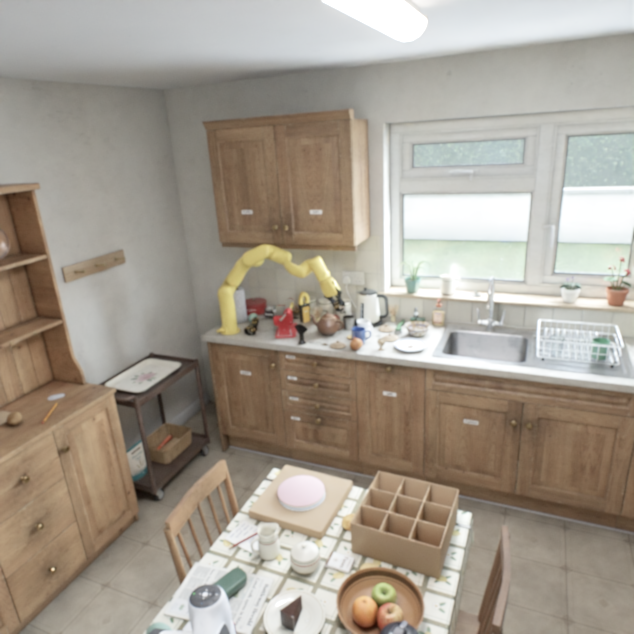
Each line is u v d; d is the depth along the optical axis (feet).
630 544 8.607
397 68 9.438
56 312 8.747
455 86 9.152
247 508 6.426
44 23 4.918
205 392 14.081
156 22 5.178
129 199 10.887
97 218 10.147
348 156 9.303
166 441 11.569
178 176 12.178
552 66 8.473
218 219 10.891
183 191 12.265
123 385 10.237
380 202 10.416
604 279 9.375
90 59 7.060
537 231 9.819
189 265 12.949
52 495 7.951
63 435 8.044
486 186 9.915
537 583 7.998
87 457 8.534
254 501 6.542
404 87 9.500
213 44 6.562
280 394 10.645
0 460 7.061
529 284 10.206
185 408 13.303
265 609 5.042
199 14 4.970
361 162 9.791
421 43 7.571
